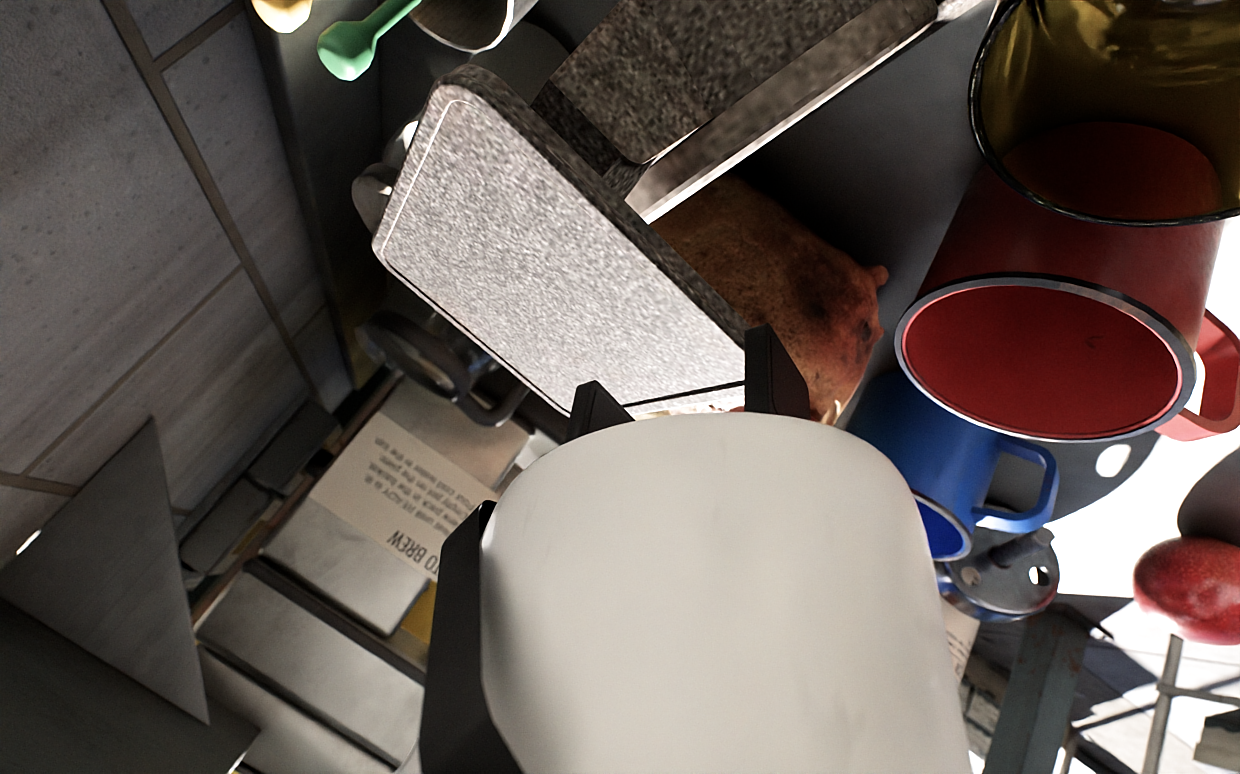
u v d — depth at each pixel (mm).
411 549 595
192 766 399
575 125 148
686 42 155
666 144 153
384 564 586
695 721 61
